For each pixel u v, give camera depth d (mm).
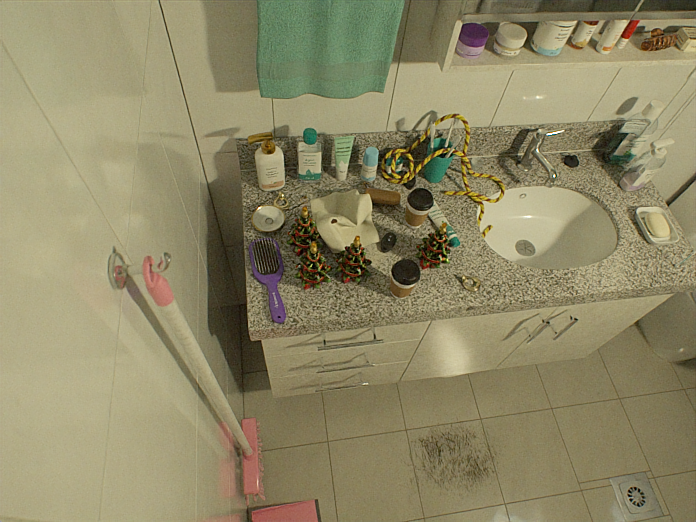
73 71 473
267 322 1091
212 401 1120
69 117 453
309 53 974
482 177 1381
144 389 609
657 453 1857
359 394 1880
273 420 1801
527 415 1892
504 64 1035
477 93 1243
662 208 1376
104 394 477
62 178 426
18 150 356
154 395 651
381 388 1900
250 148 1255
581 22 1047
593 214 1420
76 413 412
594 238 1426
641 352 2078
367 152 1257
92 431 441
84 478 416
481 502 1714
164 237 791
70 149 449
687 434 1906
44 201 389
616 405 1944
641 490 1777
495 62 1036
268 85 1020
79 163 467
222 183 1382
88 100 506
